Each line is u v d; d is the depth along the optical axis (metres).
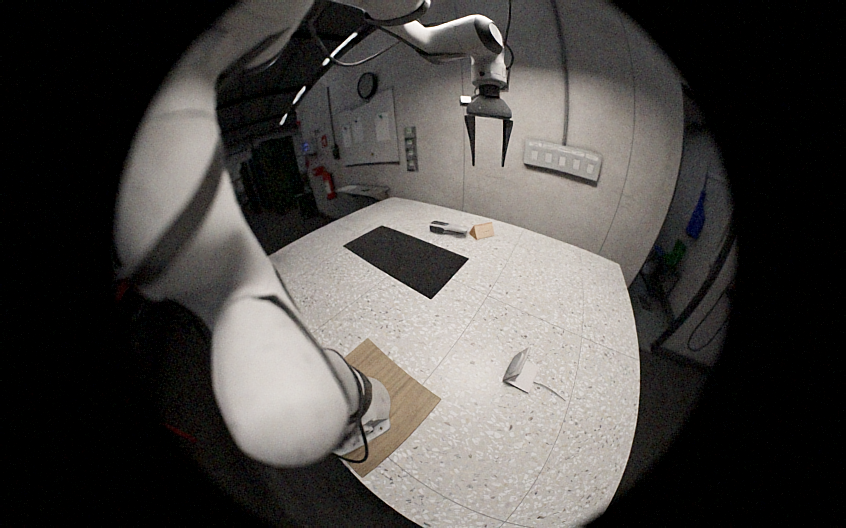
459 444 0.230
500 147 0.981
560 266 0.670
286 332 0.098
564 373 0.313
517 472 0.145
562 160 0.737
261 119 6.378
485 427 0.255
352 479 0.404
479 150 1.082
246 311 0.089
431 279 0.669
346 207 2.717
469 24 0.135
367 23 2.131
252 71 0.056
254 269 0.114
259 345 0.071
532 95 0.657
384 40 0.833
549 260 0.713
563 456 0.136
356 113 1.519
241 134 6.885
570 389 0.271
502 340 0.439
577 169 0.702
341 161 2.170
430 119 1.152
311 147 2.426
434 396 0.327
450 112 1.033
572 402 0.241
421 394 0.332
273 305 0.115
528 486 0.105
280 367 0.069
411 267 0.735
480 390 0.333
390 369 0.388
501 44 0.174
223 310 0.082
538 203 1.013
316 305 0.577
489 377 0.357
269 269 0.140
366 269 0.746
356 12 1.514
